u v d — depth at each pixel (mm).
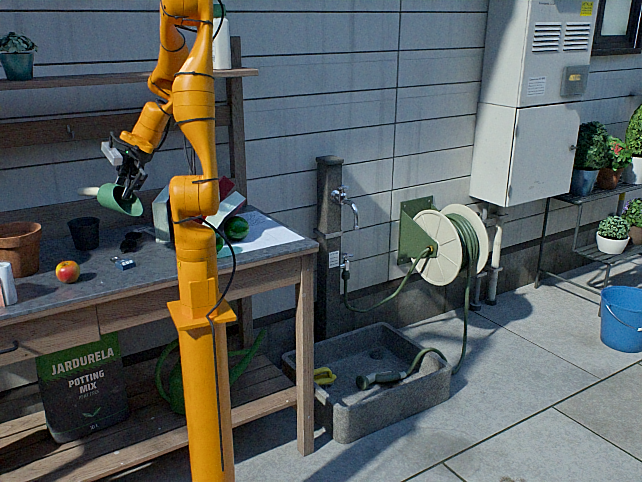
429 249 2659
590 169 3204
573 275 3677
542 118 2779
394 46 2504
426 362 2566
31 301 1507
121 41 1920
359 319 2881
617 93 3450
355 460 2155
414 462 2146
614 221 3121
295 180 2437
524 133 2742
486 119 2833
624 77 3441
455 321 3125
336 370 2630
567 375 2663
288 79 2283
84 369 1870
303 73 2310
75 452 1871
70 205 1914
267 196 2388
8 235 1681
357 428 2235
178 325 1383
